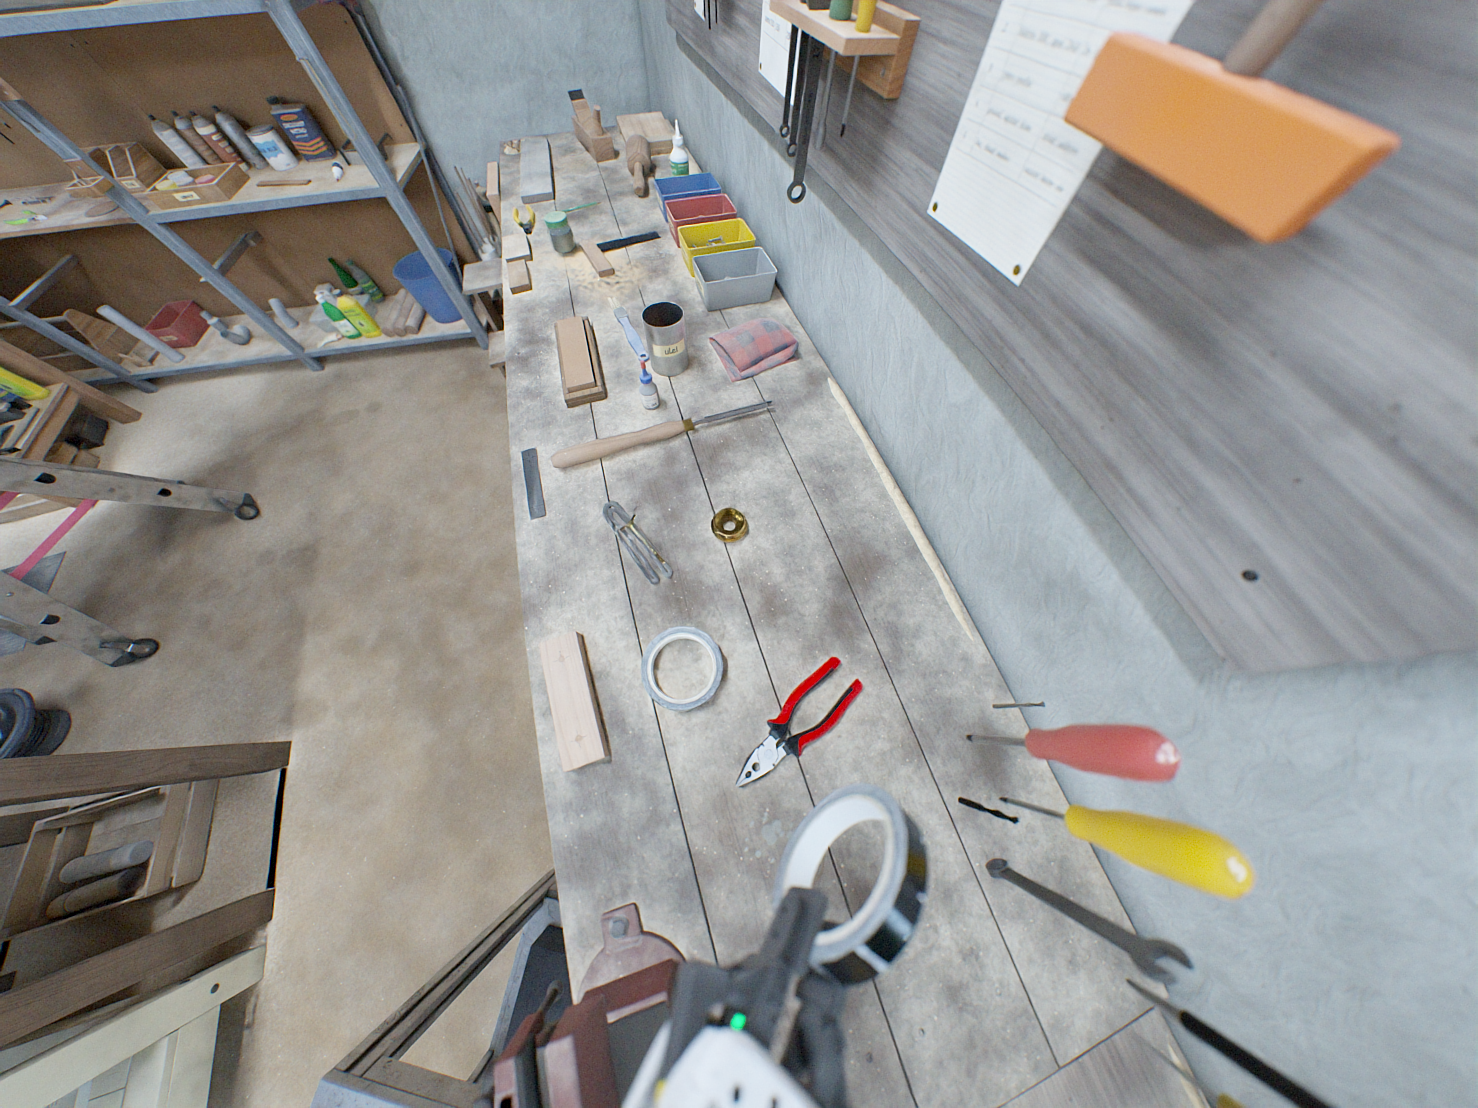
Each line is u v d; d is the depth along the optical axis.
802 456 0.659
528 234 0.957
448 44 1.285
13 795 0.652
